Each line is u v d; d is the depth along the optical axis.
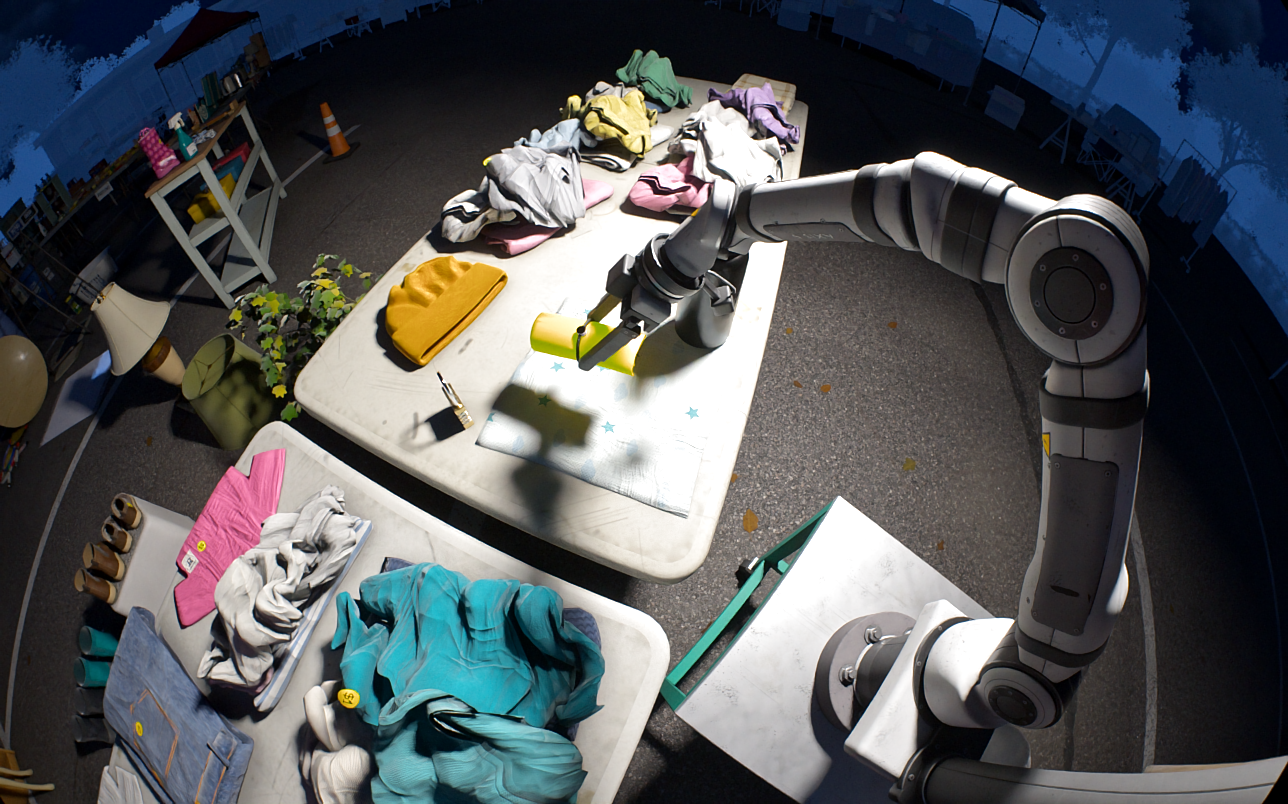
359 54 5.893
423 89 3.426
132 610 0.296
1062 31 28.194
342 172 2.377
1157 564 0.847
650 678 0.405
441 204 2.005
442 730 0.238
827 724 0.399
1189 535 0.868
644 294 0.409
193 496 1.050
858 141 2.661
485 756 0.226
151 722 0.223
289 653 0.361
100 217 3.351
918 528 1.078
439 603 0.378
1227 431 1.176
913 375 1.403
